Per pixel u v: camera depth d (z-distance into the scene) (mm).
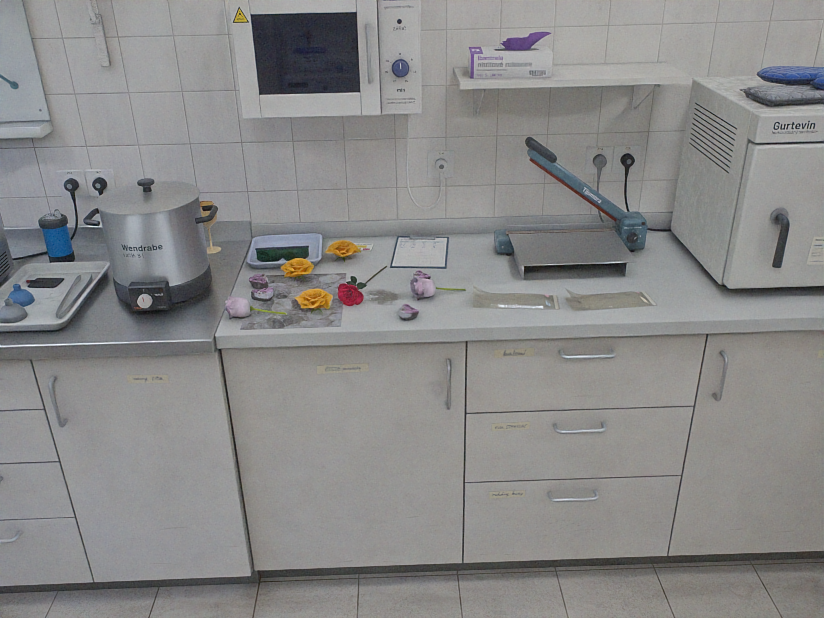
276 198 2344
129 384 1914
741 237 1883
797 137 1776
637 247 2234
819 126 1766
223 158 2283
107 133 2239
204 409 1954
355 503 2137
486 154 2301
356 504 2139
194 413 1959
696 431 2058
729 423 2049
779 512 2198
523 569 2360
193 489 2071
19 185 2302
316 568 2337
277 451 2047
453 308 1952
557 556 2251
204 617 2223
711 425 2050
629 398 2002
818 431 2069
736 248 1899
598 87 2220
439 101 2225
